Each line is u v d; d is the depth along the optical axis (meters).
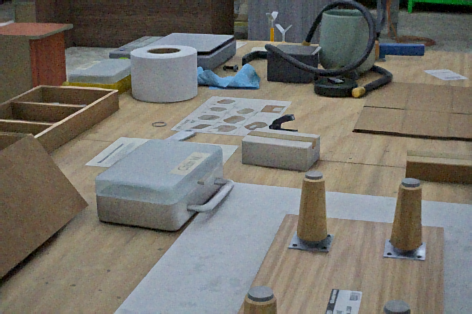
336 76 1.982
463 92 1.791
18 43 3.746
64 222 1.069
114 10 6.471
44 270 0.963
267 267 0.919
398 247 0.938
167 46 1.833
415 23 7.786
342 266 0.919
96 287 0.921
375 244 0.975
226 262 0.972
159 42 2.120
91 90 1.692
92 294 0.904
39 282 0.931
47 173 1.102
